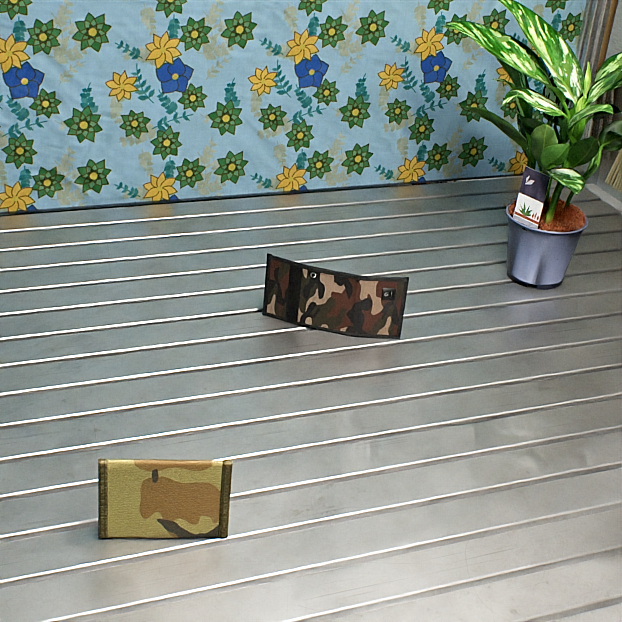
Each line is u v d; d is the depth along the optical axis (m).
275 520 1.125
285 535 1.106
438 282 1.622
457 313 1.544
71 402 1.273
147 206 1.762
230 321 1.468
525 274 1.624
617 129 1.557
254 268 1.618
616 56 1.530
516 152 1.998
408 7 1.778
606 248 1.781
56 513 1.104
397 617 1.021
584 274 1.702
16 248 1.597
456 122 1.918
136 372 1.340
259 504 1.145
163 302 1.496
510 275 1.652
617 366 1.464
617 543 1.142
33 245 1.609
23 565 1.036
